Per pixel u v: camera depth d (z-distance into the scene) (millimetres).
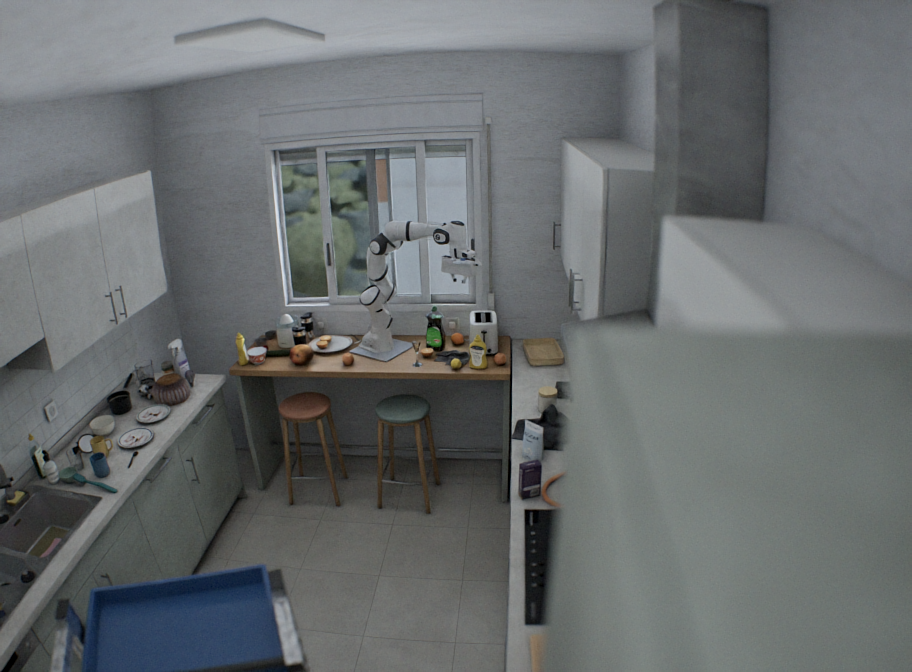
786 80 1111
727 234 970
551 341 3704
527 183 3422
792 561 271
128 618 1540
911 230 724
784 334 554
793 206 1169
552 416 2818
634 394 453
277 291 3831
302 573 3168
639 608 260
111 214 2623
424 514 3658
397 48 2762
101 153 2909
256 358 3476
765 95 1219
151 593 1622
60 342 2280
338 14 1547
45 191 2464
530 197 3454
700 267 889
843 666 201
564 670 500
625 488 349
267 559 3265
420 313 3810
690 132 1283
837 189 959
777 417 408
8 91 1617
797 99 1075
